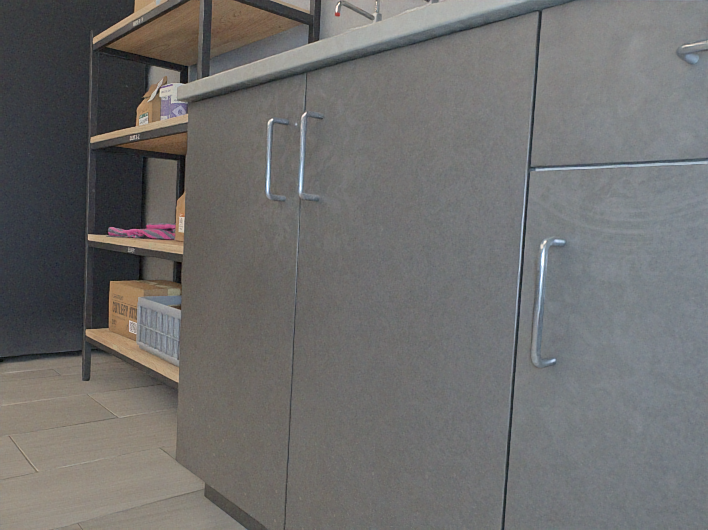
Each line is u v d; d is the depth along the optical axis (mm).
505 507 696
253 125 1092
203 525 1254
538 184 656
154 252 1803
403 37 787
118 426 1819
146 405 2037
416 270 792
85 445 1654
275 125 1039
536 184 658
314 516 959
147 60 2345
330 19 1797
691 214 541
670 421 555
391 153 826
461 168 736
